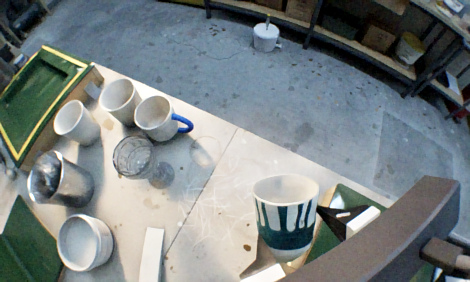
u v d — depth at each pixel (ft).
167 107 1.438
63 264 0.991
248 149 1.458
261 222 0.685
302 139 4.548
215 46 5.858
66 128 1.331
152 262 1.076
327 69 5.513
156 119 1.518
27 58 2.290
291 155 1.439
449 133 4.665
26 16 6.744
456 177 4.029
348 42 5.092
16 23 6.373
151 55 5.754
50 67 1.705
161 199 1.301
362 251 0.224
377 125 4.731
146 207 1.275
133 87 1.408
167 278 1.082
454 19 2.665
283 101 4.986
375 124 4.742
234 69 5.433
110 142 1.477
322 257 0.250
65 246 0.963
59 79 1.616
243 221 1.249
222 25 6.347
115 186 1.329
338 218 0.586
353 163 4.294
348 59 5.757
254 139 1.491
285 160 1.423
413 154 4.370
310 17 5.208
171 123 1.311
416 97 5.221
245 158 1.430
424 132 4.663
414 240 0.195
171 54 5.739
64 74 1.598
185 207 1.283
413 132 4.657
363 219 0.525
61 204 1.022
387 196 3.936
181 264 1.126
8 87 1.524
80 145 1.464
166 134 1.346
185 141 1.483
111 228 1.190
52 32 7.104
